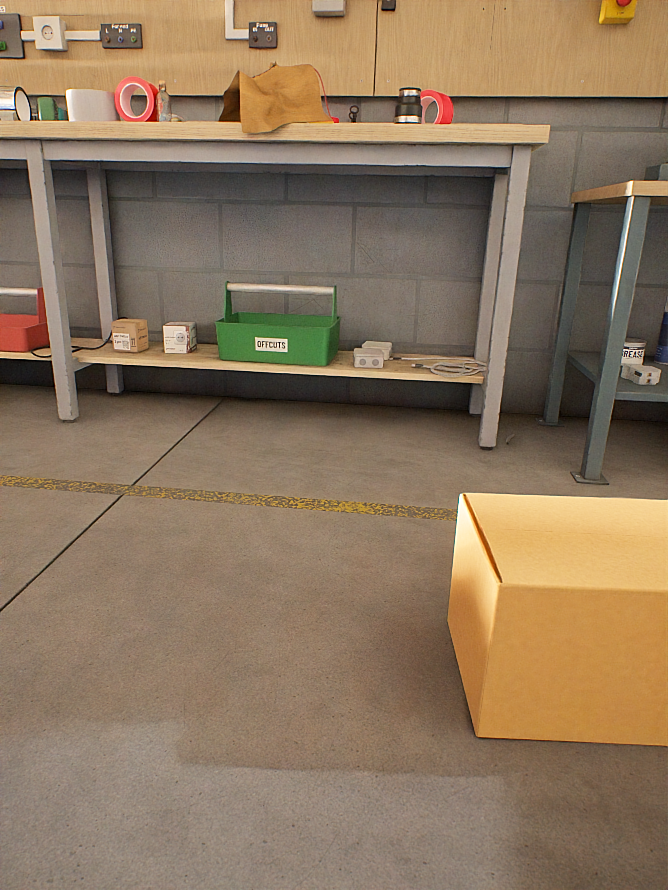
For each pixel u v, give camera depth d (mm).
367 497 1492
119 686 872
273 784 727
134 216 2132
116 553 1216
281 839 663
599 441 1579
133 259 2181
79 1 1901
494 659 755
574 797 720
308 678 897
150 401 2222
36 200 1747
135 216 2131
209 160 1664
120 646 953
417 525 1360
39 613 1027
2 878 617
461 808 703
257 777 735
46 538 1265
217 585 1118
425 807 703
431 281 2080
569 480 1623
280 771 744
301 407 2198
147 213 2123
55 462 1654
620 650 744
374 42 1839
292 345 1899
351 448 1812
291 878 624
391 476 1619
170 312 2226
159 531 1305
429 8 1794
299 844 658
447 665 931
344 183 2014
